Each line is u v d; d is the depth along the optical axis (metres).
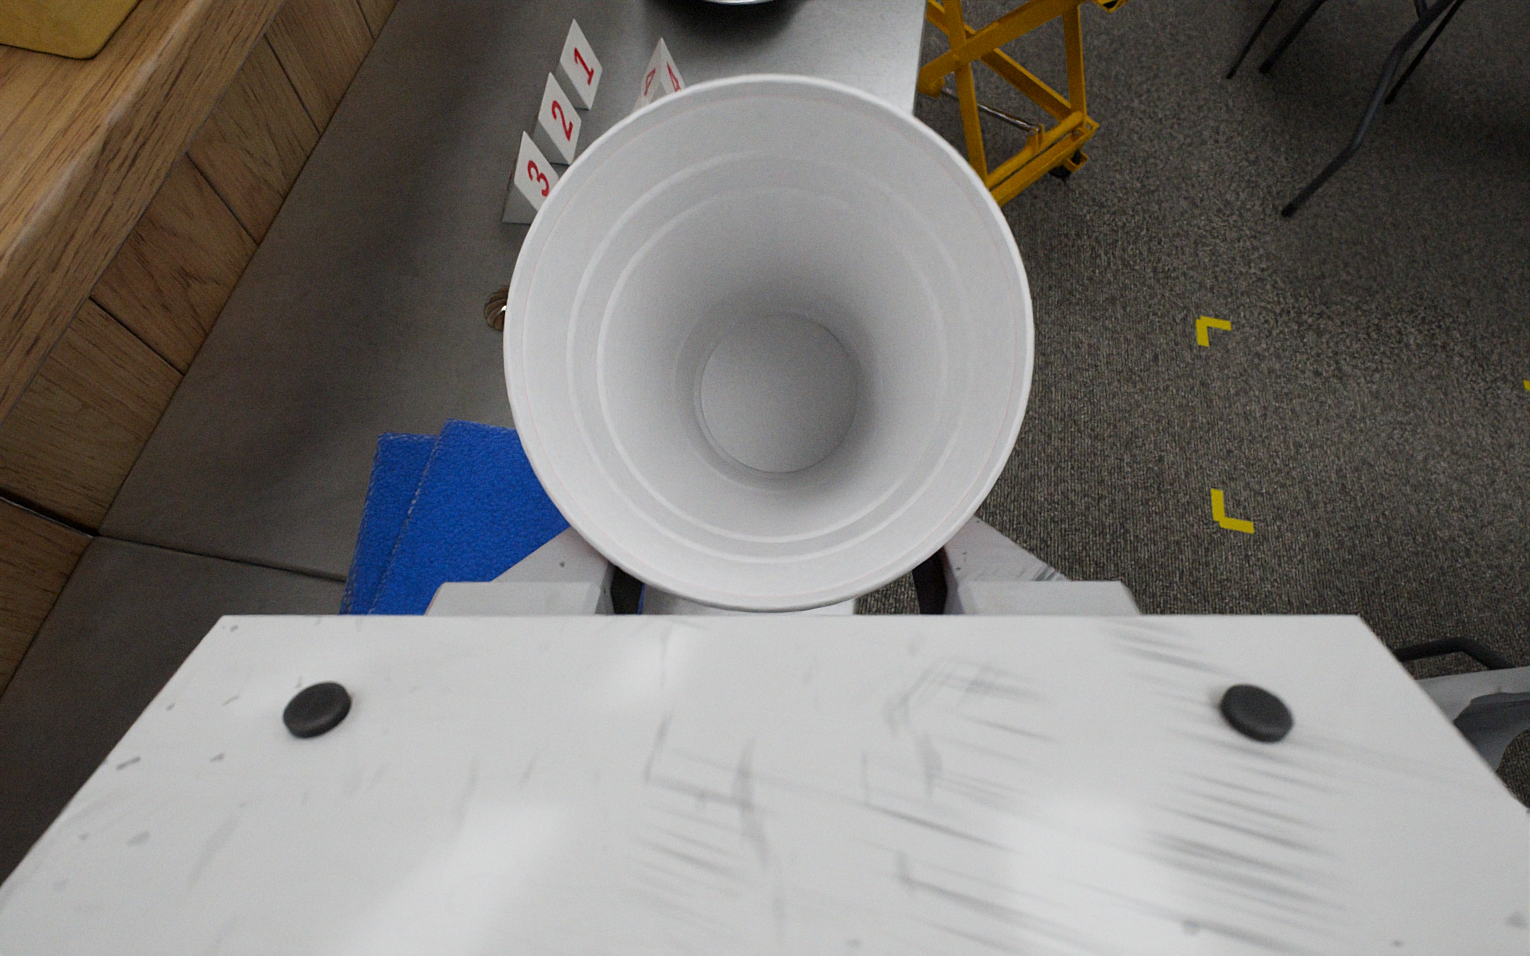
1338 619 0.082
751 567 0.122
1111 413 1.536
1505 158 1.972
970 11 2.008
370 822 0.066
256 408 0.407
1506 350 1.704
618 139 0.107
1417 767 0.068
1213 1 2.126
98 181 0.289
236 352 0.419
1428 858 0.061
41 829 0.321
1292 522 1.473
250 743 0.072
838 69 0.556
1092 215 1.752
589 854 0.063
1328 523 1.480
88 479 0.365
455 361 0.429
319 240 0.454
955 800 0.066
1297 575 1.428
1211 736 0.071
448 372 0.426
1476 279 1.785
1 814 0.322
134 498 0.381
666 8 0.566
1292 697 0.074
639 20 0.558
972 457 0.114
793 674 0.078
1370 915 0.058
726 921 0.058
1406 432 1.586
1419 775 0.067
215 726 0.074
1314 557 1.447
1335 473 1.528
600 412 0.135
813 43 0.565
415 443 0.398
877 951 0.056
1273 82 2.008
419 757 0.071
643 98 0.480
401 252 0.456
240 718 0.075
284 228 0.455
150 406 0.394
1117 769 0.068
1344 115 1.981
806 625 0.083
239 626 0.085
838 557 0.121
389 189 0.474
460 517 0.384
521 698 0.076
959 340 0.125
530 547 0.381
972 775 0.068
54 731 0.336
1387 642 1.390
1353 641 0.080
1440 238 1.829
